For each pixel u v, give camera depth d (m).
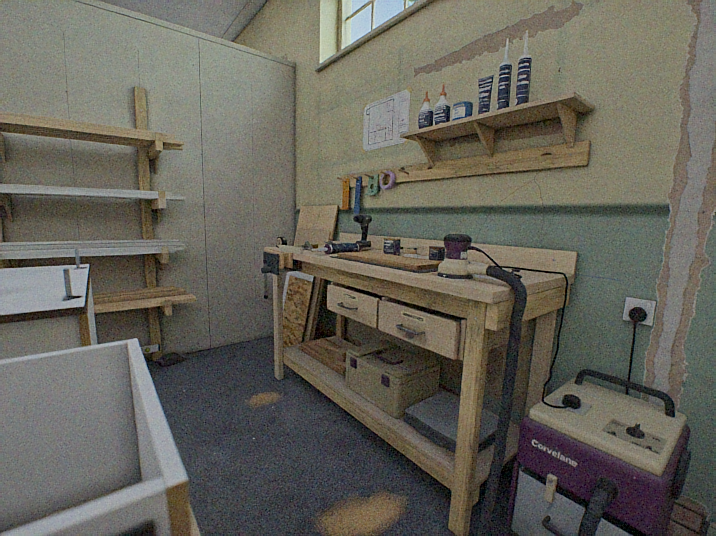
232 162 2.695
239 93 2.651
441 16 1.705
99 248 2.011
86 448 0.611
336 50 2.681
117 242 2.177
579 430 0.916
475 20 1.560
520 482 1.042
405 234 2.031
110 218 2.252
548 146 1.341
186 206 2.534
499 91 1.376
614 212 1.200
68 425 0.589
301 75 2.834
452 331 1.099
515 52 1.429
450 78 1.696
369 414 1.567
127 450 0.655
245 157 2.753
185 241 2.564
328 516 1.227
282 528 1.173
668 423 0.945
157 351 2.512
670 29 1.032
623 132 1.158
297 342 2.624
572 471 0.917
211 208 2.647
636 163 1.137
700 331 1.039
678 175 1.053
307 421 1.819
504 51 1.466
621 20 1.130
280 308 2.207
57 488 0.590
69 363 0.579
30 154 1.958
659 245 1.106
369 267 1.369
